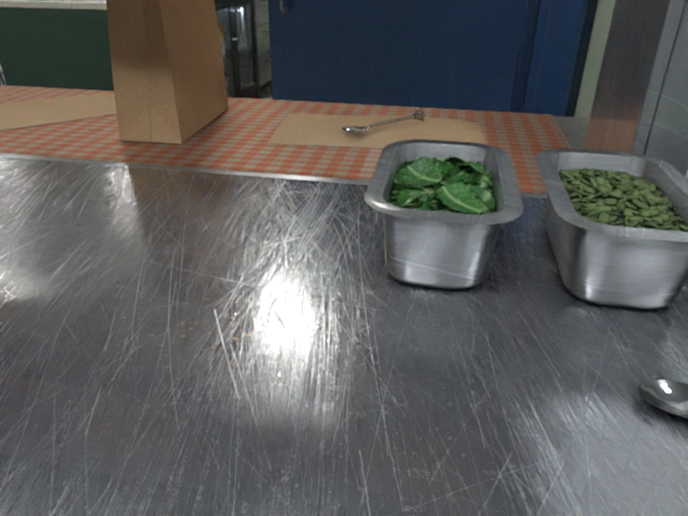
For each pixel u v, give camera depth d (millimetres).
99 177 599
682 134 498
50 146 690
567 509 244
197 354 335
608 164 477
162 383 313
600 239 356
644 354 339
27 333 352
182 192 563
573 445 276
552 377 320
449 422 288
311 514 240
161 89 683
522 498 248
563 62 2143
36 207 527
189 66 714
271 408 296
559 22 2083
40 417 289
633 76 525
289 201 545
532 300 392
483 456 269
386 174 427
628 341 351
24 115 813
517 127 787
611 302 378
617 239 352
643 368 328
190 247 458
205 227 492
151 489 251
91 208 526
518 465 264
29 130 752
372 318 370
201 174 610
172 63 665
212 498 247
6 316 369
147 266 429
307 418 290
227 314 373
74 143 702
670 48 469
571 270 384
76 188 570
